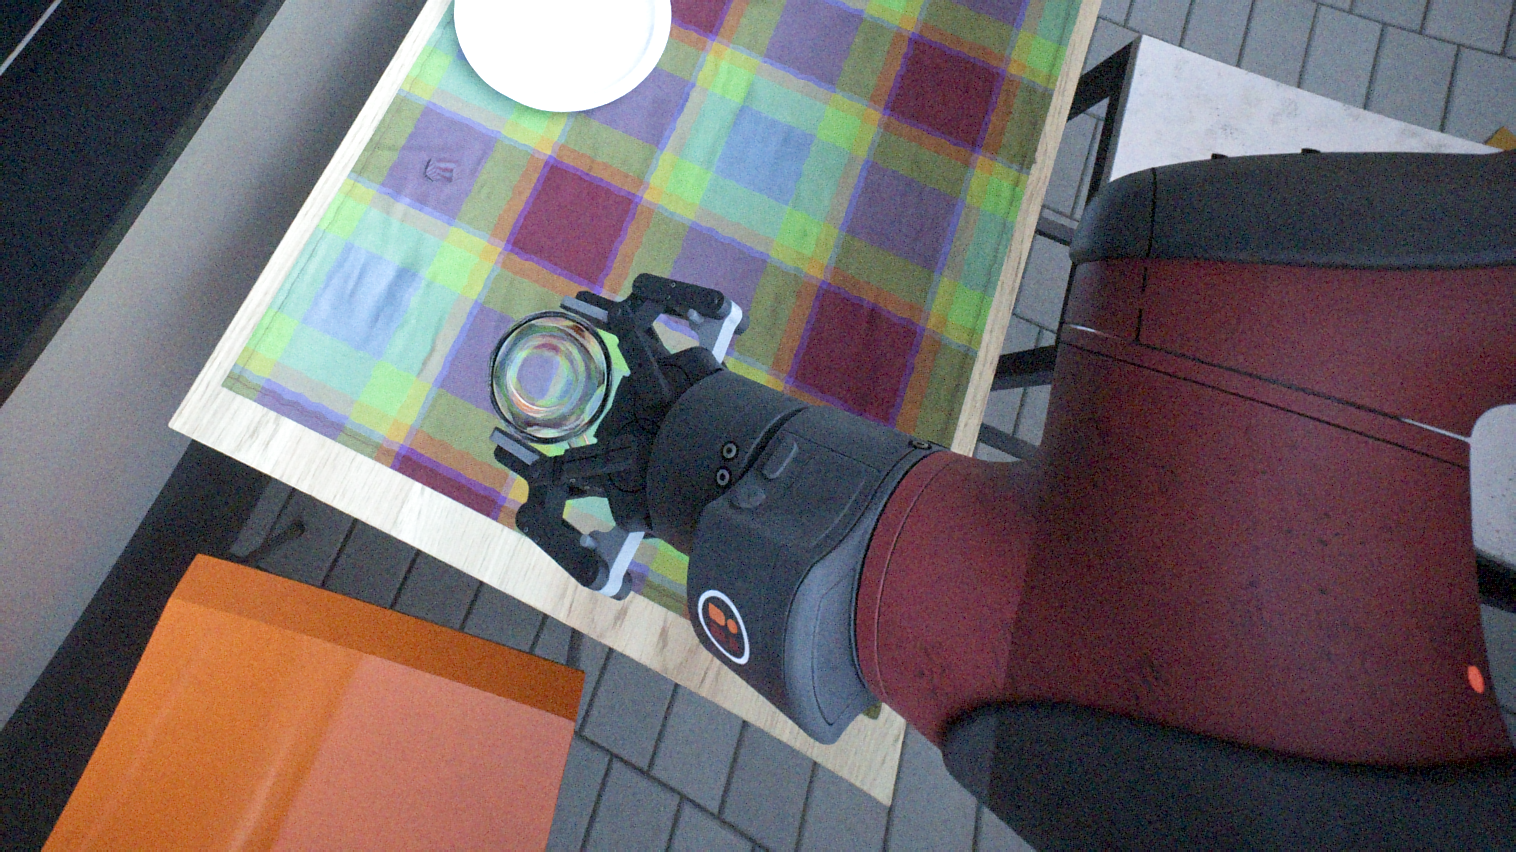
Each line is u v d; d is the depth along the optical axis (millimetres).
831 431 349
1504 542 808
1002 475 306
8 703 953
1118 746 249
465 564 747
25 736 1030
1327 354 247
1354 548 242
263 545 1228
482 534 755
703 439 370
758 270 844
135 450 933
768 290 838
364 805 911
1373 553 242
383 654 949
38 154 657
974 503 299
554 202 854
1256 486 246
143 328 837
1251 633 242
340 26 954
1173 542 251
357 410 780
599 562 398
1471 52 1806
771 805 1318
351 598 983
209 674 936
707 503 358
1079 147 1691
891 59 929
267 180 947
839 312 836
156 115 672
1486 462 827
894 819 1325
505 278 826
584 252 839
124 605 1097
